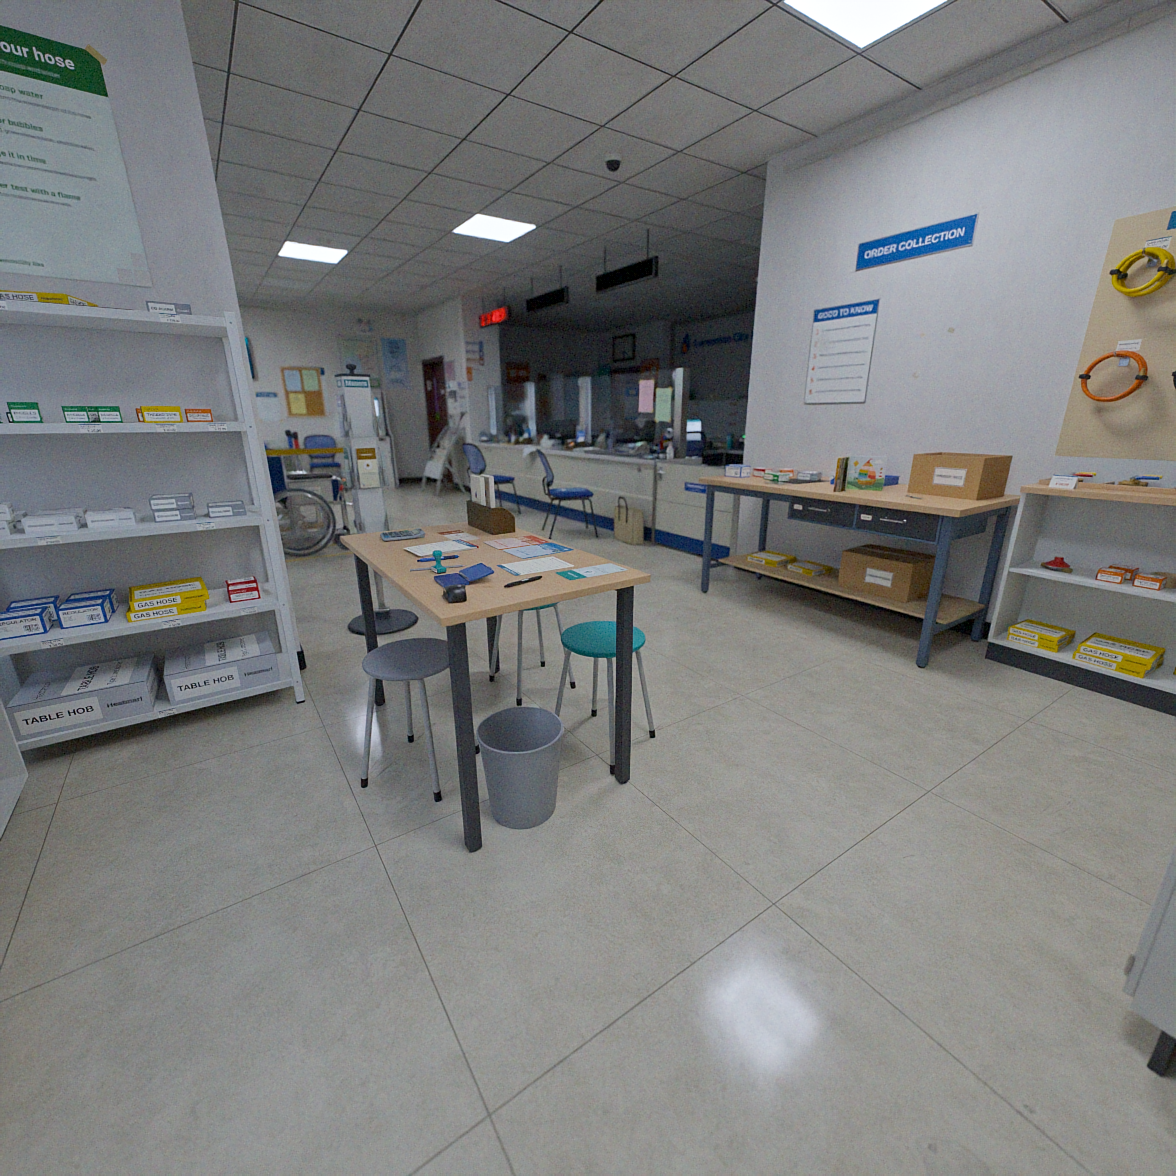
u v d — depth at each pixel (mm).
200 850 1652
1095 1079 1090
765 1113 1032
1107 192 2455
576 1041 1147
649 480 5282
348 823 1751
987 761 2049
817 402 3707
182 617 2153
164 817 1787
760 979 1269
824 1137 1000
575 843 1664
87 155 1979
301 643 3115
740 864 1586
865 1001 1224
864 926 1398
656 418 5538
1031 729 2252
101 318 1844
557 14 2361
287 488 4823
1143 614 2573
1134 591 2377
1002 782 1934
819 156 3409
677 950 1336
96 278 2062
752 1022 1181
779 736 2204
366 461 3039
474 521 2387
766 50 2604
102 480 2208
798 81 2847
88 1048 1149
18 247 1943
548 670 2773
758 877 1542
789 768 2008
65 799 1877
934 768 2008
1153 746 2142
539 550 1991
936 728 2259
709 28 2452
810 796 1863
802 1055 1123
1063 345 2653
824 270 3525
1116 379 2512
